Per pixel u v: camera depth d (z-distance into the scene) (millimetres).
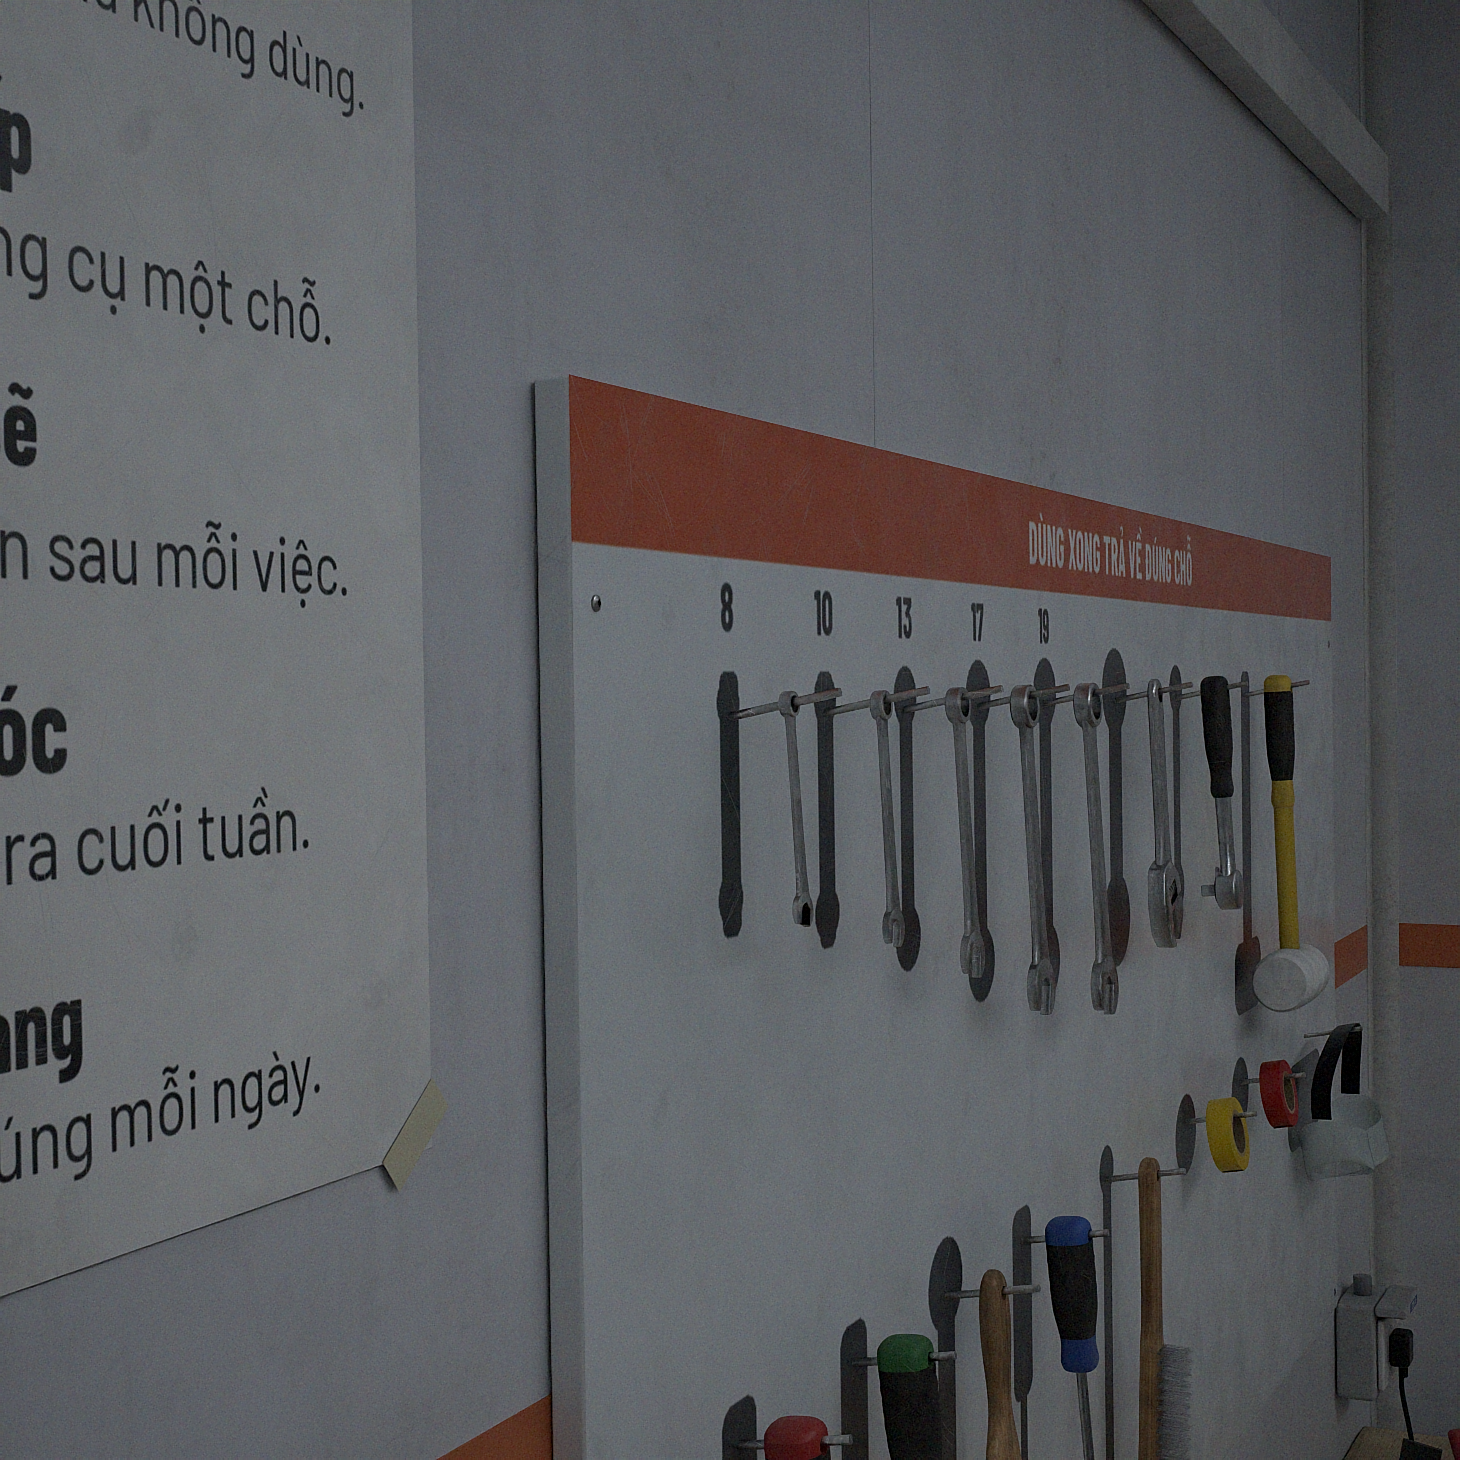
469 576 915
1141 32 1847
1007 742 1468
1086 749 1518
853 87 1287
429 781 888
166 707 741
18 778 680
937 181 1411
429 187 890
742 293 1152
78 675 704
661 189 1071
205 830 759
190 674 752
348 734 834
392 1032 859
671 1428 1031
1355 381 2719
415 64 881
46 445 691
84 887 706
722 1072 1081
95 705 710
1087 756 1518
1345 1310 2562
